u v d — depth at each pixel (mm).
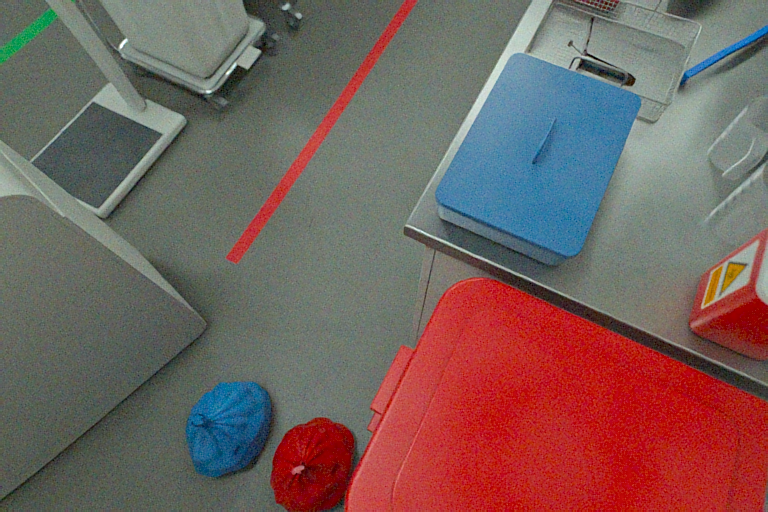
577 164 725
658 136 821
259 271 1687
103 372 1324
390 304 1646
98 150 1799
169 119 1863
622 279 721
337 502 1339
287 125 1929
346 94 1992
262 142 1896
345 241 1737
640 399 634
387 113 1960
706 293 672
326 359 1570
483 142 739
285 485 1253
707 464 605
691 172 794
